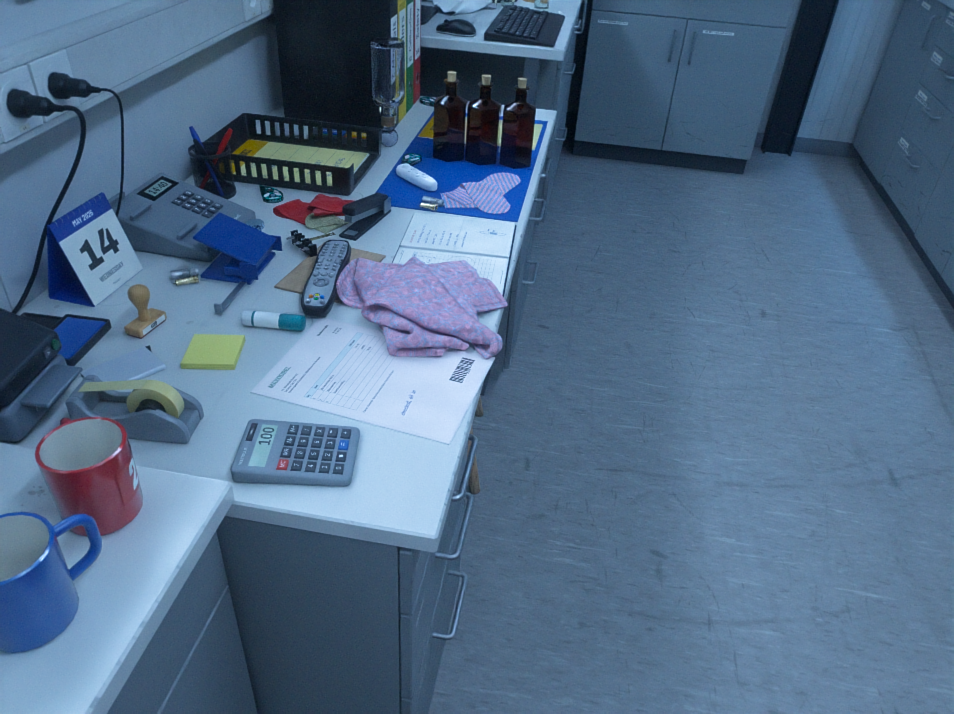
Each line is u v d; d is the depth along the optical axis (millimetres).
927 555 1842
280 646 1055
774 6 3304
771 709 1496
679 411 2243
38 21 1144
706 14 3368
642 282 2862
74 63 1161
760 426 2207
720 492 1978
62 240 1149
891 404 2328
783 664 1579
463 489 1040
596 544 1813
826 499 1979
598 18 3454
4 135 1039
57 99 1130
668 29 3430
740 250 3126
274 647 1060
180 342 1138
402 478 933
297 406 1033
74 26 1191
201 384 1060
